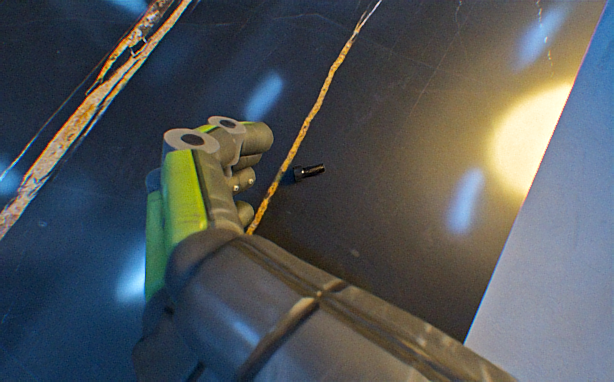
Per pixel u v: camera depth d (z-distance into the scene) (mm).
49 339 156
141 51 196
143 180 175
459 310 156
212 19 201
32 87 191
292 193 172
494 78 187
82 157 179
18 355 155
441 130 180
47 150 181
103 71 193
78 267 164
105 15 203
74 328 157
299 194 172
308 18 200
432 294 158
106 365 153
